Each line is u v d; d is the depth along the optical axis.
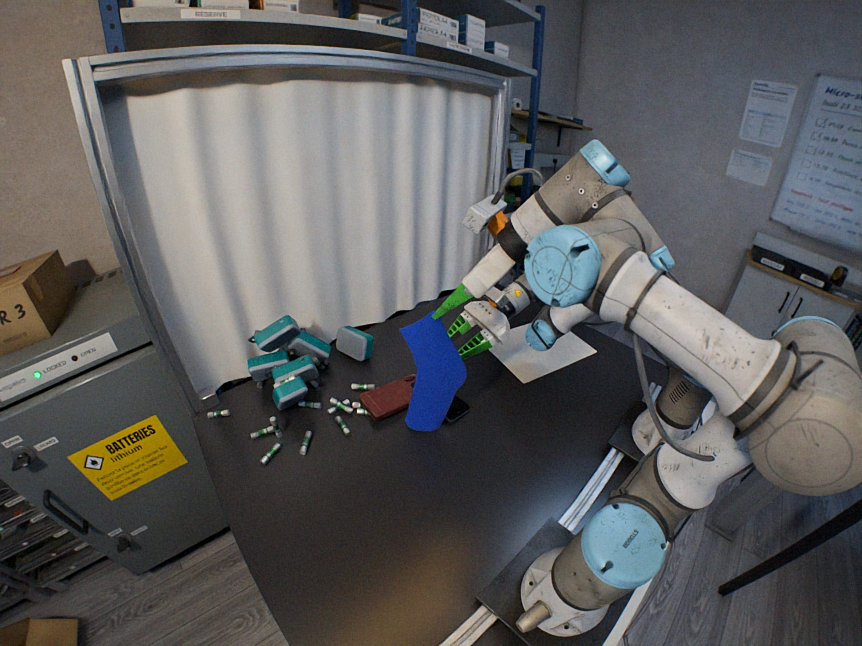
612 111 2.167
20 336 0.459
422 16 0.813
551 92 2.083
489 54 1.016
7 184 0.541
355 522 0.504
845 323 1.188
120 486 0.644
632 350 0.914
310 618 0.364
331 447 0.636
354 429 0.678
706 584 0.822
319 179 0.709
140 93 0.390
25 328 0.463
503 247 0.394
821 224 1.344
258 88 0.529
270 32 0.621
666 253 0.278
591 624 0.301
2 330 0.429
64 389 0.491
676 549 0.962
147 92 0.398
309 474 0.579
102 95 0.347
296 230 0.731
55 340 0.499
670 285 0.200
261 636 0.756
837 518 0.480
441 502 0.542
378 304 0.991
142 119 0.413
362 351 0.836
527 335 0.666
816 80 1.069
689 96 1.690
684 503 0.271
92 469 0.576
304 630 0.348
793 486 0.127
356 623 0.365
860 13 0.785
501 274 0.385
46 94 0.524
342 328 0.865
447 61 1.098
